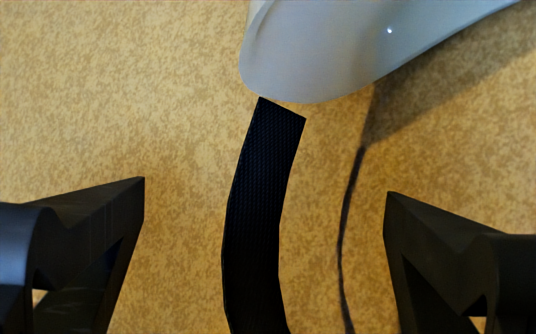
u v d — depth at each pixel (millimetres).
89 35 415
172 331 341
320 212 309
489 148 274
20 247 146
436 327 190
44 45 437
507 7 281
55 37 433
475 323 264
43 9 445
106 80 400
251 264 270
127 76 391
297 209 316
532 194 262
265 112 275
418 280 199
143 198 220
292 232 315
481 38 284
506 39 278
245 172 274
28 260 146
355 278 294
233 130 344
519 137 268
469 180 276
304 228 312
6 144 439
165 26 382
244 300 261
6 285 145
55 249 159
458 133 282
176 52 374
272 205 282
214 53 360
